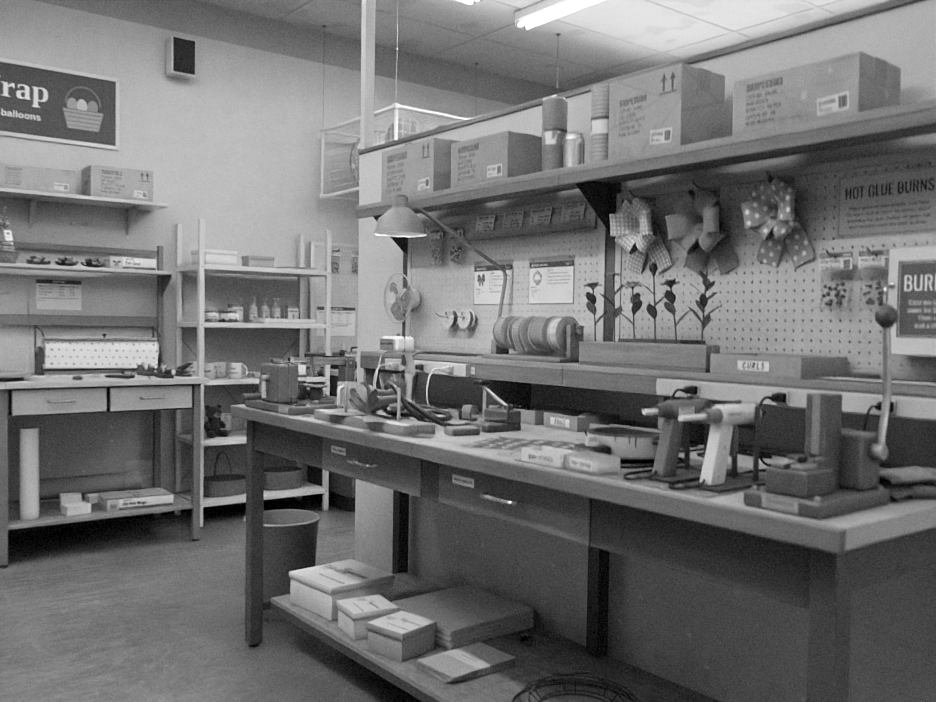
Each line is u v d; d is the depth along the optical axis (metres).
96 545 4.739
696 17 5.681
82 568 4.299
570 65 6.773
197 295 5.584
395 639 2.724
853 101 1.930
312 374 5.680
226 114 5.655
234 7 5.640
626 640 2.790
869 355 2.117
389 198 3.400
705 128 2.361
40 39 4.975
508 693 2.493
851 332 2.152
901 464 2.099
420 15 5.730
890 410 1.840
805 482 1.495
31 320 4.954
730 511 1.553
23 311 4.975
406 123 5.421
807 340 2.244
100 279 5.222
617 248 2.746
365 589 3.171
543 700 2.450
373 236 3.959
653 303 2.640
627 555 1.824
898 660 2.109
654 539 1.767
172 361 5.502
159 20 5.374
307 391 3.289
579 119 2.934
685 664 2.608
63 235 5.088
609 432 2.168
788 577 1.532
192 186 5.538
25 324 4.936
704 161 2.214
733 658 2.476
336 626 3.019
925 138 2.049
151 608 3.721
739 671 2.461
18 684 2.928
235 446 5.777
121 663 3.121
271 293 5.891
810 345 2.238
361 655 2.808
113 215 5.253
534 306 3.056
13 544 4.731
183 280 5.525
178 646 3.293
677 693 2.512
